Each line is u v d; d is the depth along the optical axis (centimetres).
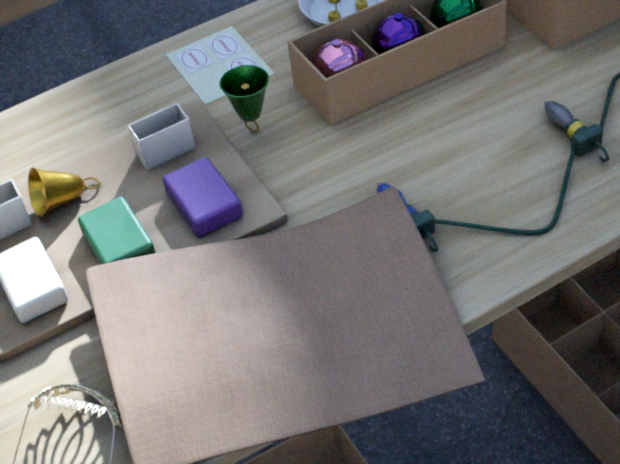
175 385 88.8
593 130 106.6
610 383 177.0
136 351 91.0
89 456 87.6
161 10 254.2
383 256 98.3
